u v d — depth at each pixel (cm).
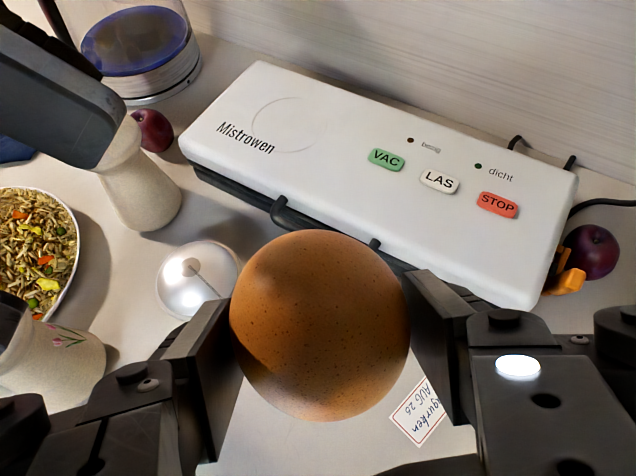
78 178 51.5
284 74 47.4
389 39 49.5
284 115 44.0
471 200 37.4
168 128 50.4
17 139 8.3
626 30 36.1
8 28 7.1
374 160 40.0
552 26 39.0
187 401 7.2
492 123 51.1
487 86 47.6
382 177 39.2
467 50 45.4
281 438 35.7
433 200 37.6
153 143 49.8
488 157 39.8
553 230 35.5
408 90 54.0
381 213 37.2
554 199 37.0
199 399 7.6
